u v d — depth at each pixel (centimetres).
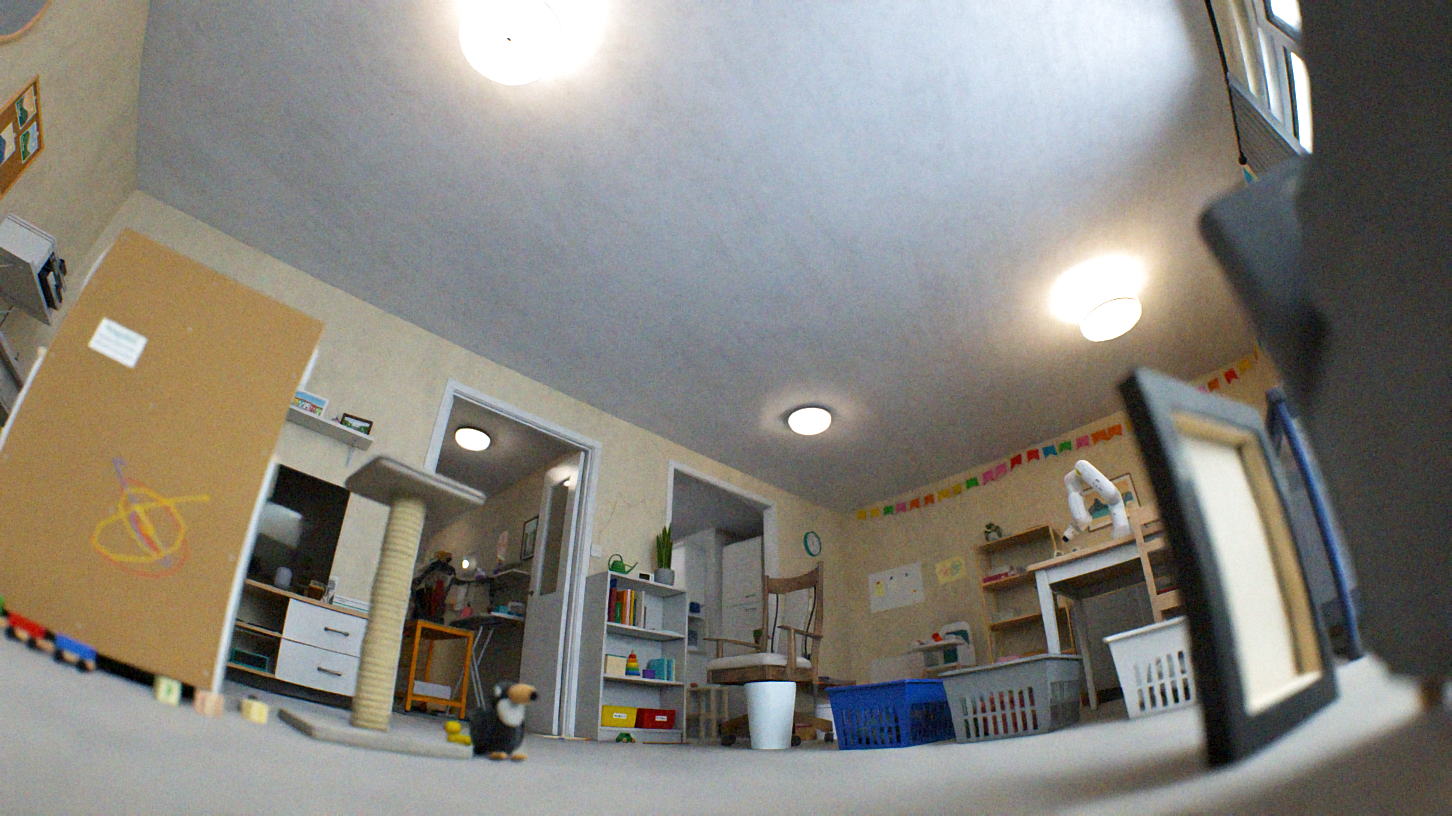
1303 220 36.5
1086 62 183.1
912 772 99.0
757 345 358.5
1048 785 56.8
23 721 17.5
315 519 234.6
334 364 288.0
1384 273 15.1
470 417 437.4
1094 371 375.2
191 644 70.9
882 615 525.8
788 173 247.2
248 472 90.9
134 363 77.1
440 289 309.6
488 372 366.7
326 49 175.8
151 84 162.1
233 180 223.3
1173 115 194.9
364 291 307.0
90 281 71.4
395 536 120.1
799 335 349.4
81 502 62.1
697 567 623.0
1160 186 230.9
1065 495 437.6
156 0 128.7
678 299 322.0
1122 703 251.6
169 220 225.9
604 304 325.2
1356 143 13.2
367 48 179.7
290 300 277.2
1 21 49.6
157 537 72.6
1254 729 37.2
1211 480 59.8
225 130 197.0
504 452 490.0
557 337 351.0
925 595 501.3
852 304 323.9
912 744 193.8
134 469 72.5
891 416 432.7
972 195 251.8
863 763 133.7
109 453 69.1
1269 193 43.2
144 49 145.6
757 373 384.8
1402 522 18.6
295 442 257.0
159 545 72.4
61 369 63.7
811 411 418.0
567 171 244.8
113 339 74.2
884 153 235.2
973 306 321.5
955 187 248.6
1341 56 15.2
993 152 229.3
